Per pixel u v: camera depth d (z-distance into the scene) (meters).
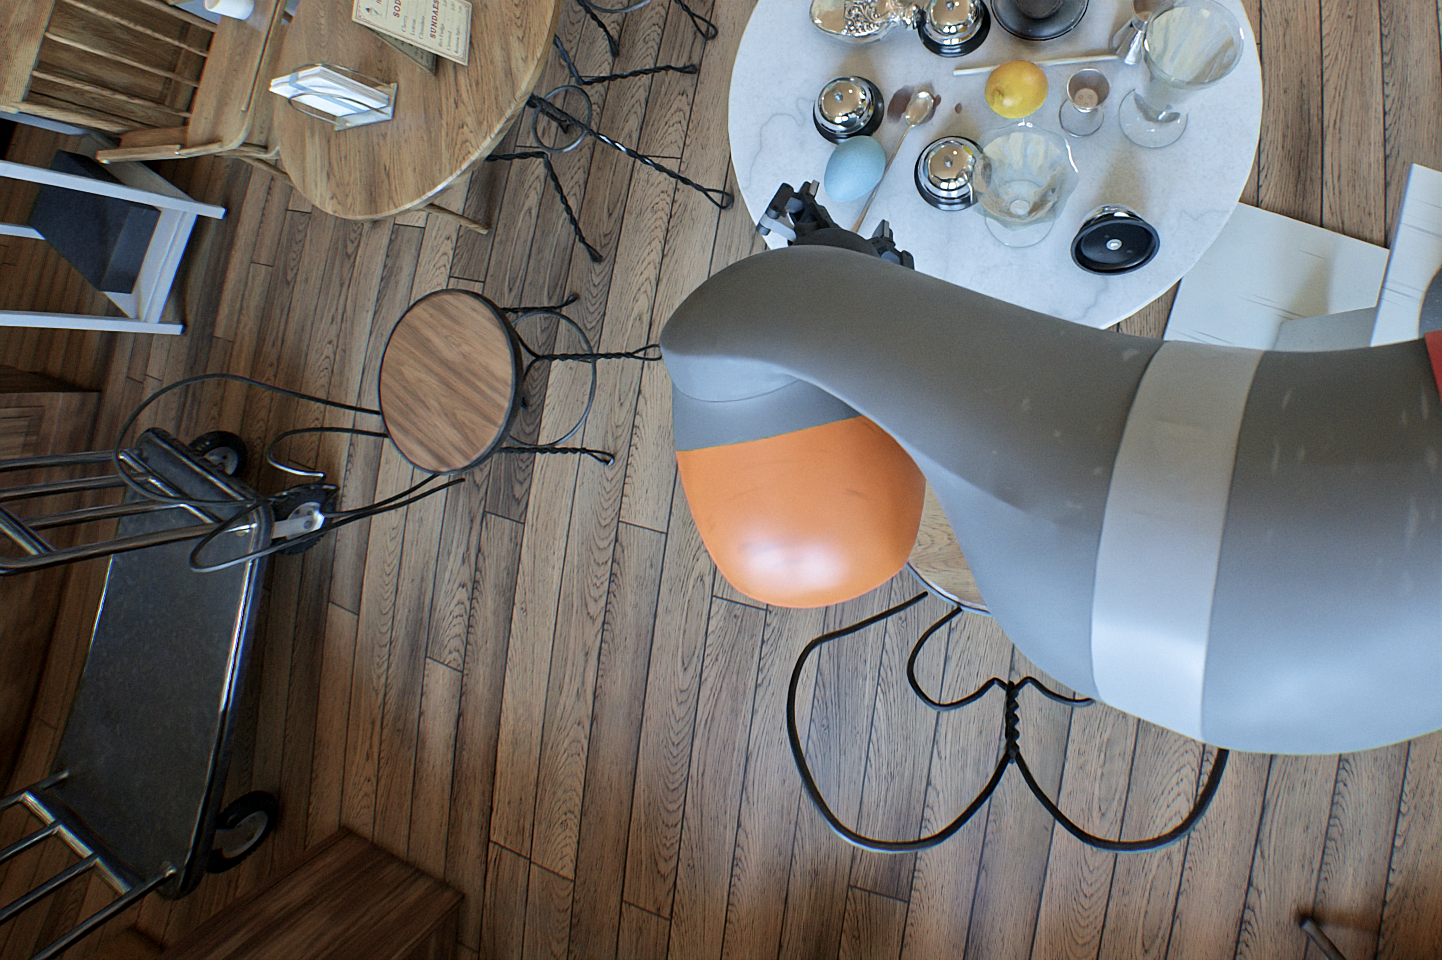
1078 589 0.187
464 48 0.890
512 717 1.473
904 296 0.260
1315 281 1.271
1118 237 0.621
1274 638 0.155
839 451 0.279
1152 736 1.195
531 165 1.733
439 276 1.739
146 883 1.249
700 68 1.672
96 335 2.094
